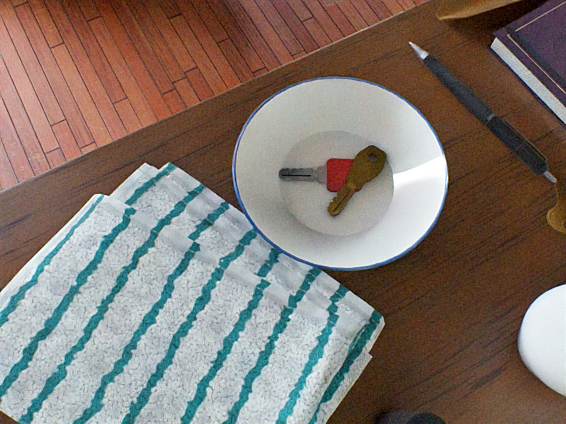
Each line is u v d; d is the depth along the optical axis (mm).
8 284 273
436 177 299
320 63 355
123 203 285
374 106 321
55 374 250
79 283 267
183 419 244
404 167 314
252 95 343
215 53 1332
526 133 338
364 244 292
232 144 329
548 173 319
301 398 244
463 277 300
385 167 321
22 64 1302
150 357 254
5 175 1186
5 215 307
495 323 290
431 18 372
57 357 253
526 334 255
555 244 309
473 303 294
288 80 348
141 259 273
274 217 295
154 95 1279
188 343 257
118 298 264
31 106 1257
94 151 324
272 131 315
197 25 1364
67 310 261
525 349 257
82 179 317
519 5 379
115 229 279
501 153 332
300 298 274
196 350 256
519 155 325
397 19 371
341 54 358
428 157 306
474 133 337
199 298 266
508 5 379
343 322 260
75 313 261
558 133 339
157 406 246
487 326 290
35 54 1317
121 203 285
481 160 329
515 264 304
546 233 312
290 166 320
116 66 1308
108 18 1365
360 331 264
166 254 274
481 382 278
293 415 241
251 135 306
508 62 355
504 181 324
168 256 273
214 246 282
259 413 245
